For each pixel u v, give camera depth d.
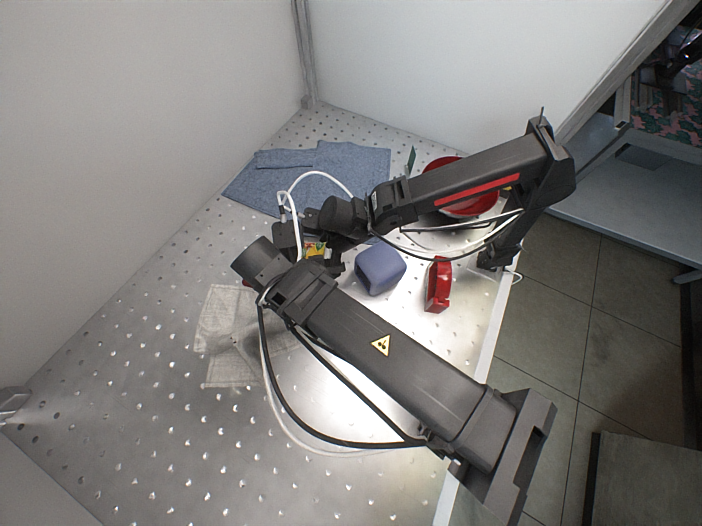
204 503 0.494
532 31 0.605
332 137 0.963
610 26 0.544
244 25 0.673
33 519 0.426
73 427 0.554
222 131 0.755
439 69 0.761
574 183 0.357
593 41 0.572
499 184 0.368
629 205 1.590
